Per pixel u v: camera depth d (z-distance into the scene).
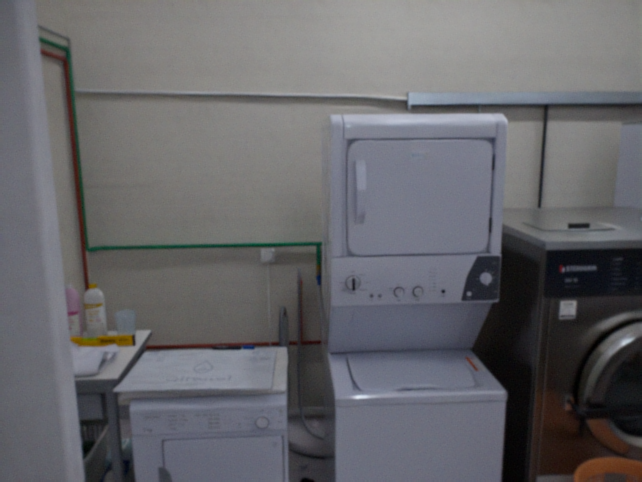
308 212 3.355
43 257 0.649
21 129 0.618
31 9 0.627
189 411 2.046
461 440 2.166
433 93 3.210
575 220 2.493
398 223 2.120
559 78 3.285
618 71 3.298
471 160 2.088
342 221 2.110
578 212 2.744
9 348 0.661
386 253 2.140
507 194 3.406
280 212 3.345
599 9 3.220
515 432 2.346
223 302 3.435
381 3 3.143
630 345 2.029
